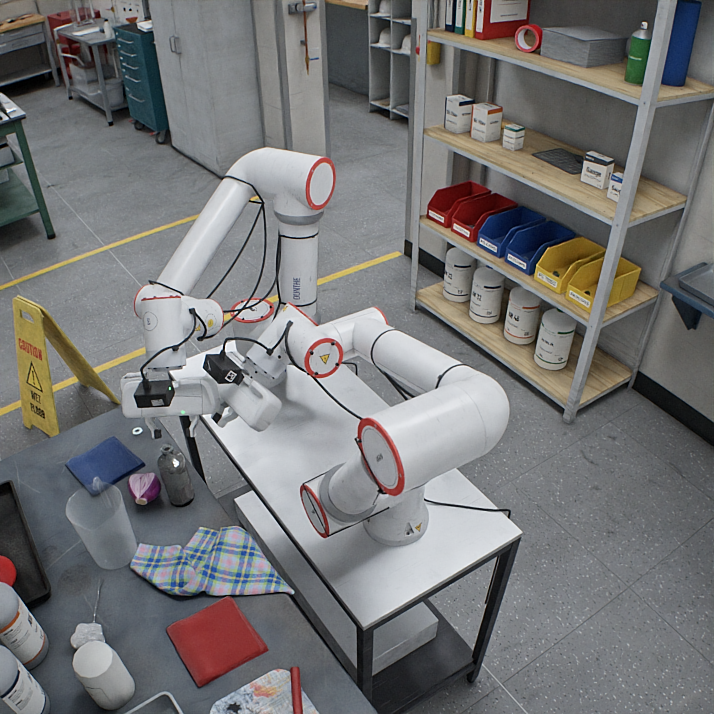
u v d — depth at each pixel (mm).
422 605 1924
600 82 1864
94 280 3744
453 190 2978
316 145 4412
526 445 2696
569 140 2561
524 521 2432
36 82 7400
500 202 2907
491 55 2163
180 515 1388
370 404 1755
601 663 2033
